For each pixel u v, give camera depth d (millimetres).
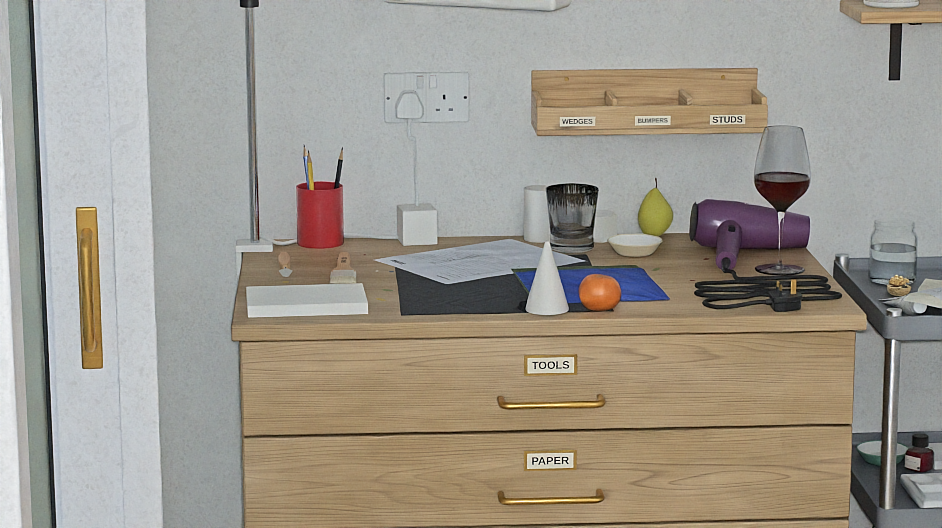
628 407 3549
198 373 4116
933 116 4092
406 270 3808
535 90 4029
